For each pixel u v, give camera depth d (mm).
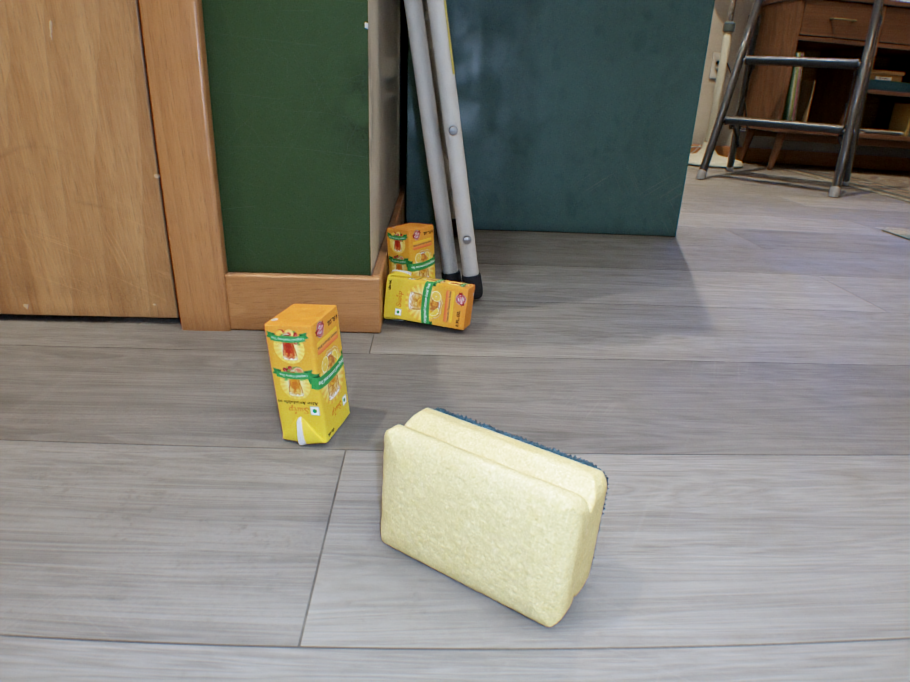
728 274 1019
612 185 1229
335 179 655
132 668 295
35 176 646
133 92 615
